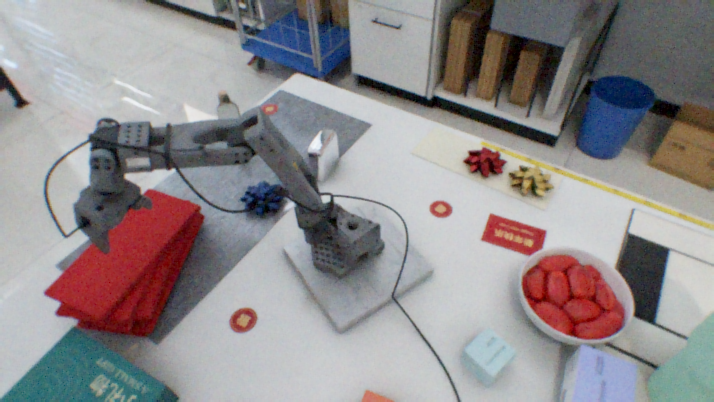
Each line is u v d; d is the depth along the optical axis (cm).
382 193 75.4
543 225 69.8
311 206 55.5
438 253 66.9
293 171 51.1
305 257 65.4
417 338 58.1
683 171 190.1
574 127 217.7
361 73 232.8
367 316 60.4
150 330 58.0
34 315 61.9
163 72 261.6
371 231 58.4
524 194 72.9
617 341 56.7
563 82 187.2
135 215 64.5
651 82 214.7
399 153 81.9
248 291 63.5
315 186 57.0
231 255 67.6
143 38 289.7
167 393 51.3
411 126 86.9
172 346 58.3
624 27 205.7
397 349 57.2
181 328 60.0
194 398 53.8
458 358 56.2
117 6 322.7
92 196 49.0
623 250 65.6
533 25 159.2
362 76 243.1
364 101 92.8
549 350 56.5
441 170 78.6
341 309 59.6
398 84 223.8
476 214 71.7
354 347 57.6
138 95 246.7
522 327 58.7
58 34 297.2
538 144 210.3
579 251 59.9
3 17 317.2
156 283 58.9
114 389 50.3
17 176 206.1
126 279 57.1
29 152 217.2
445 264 65.6
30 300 63.5
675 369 47.6
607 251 66.3
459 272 64.6
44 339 59.4
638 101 193.2
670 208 71.4
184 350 57.9
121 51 279.4
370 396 49.0
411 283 62.2
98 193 48.9
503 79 219.3
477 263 65.5
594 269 59.0
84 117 234.7
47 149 218.3
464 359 54.5
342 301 60.4
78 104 242.8
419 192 75.3
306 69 230.7
